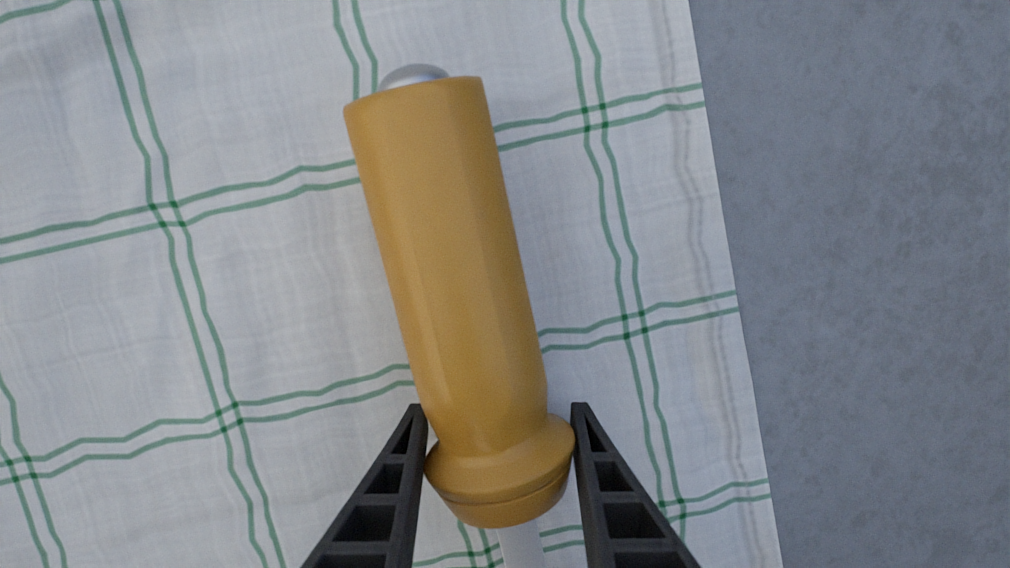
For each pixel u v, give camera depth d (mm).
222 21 147
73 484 159
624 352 164
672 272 162
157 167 150
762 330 166
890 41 158
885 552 177
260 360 158
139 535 161
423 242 120
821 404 170
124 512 161
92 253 152
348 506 123
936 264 167
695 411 167
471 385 127
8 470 158
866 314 167
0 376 154
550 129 155
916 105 161
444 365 126
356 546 114
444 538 167
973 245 167
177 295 154
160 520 161
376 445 162
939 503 176
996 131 163
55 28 145
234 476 161
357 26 149
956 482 176
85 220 151
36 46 145
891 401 171
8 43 144
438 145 117
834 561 177
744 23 155
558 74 153
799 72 158
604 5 152
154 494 161
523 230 158
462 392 127
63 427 157
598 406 165
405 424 147
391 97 114
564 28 152
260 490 162
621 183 158
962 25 159
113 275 153
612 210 158
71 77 146
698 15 154
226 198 152
